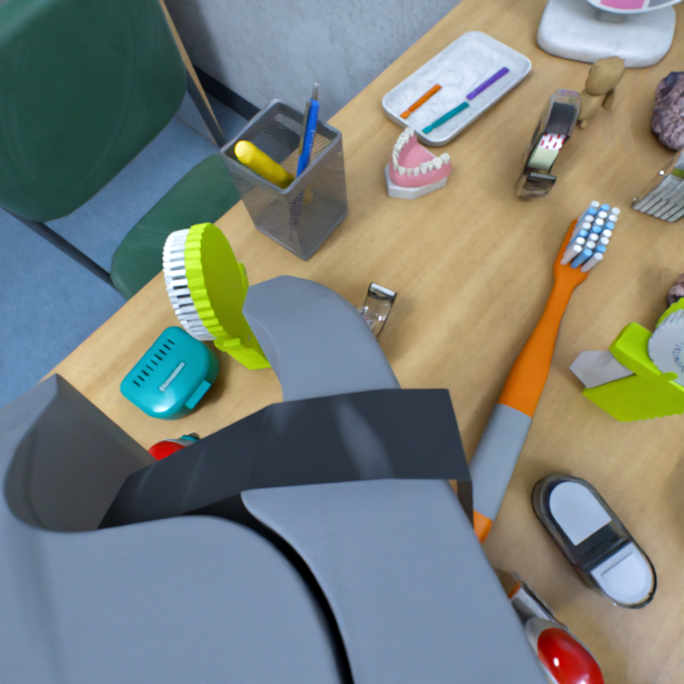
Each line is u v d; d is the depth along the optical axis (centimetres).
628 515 27.8
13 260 133.7
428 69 42.3
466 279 34.9
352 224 37.8
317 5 81.8
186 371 31.4
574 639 17.8
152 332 35.9
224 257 23.5
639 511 27.9
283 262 37.1
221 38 117.0
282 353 6.1
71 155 56.6
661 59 41.1
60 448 7.2
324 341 6.0
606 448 29.4
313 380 5.3
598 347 31.9
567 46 41.0
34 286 129.4
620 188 36.5
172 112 66.7
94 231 134.7
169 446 21.7
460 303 34.2
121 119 59.8
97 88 54.0
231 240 38.4
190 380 31.1
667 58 41.1
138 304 37.0
